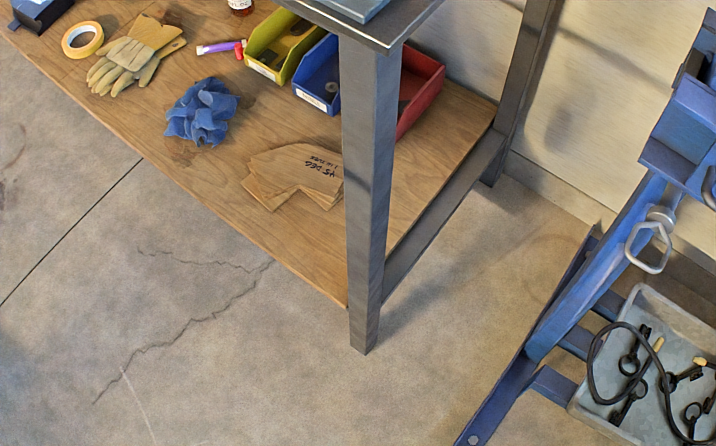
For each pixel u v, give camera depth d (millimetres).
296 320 1229
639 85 988
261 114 1246
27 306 1233
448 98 1262
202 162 1183
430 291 1260
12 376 1134
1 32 1425
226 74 1308
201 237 1336
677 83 558
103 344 1192
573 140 1196
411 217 1111
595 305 1098
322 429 1102
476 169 1188
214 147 1202
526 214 1356
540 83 1151
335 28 440
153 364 1172
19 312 1223
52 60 1353
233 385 1151
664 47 897
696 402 934
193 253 1315
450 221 1351
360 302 951
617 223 738
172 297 1256
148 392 1137
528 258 1296
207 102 1216
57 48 1375
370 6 427
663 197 548
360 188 668
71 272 1285
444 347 1191
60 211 1373
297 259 1068
